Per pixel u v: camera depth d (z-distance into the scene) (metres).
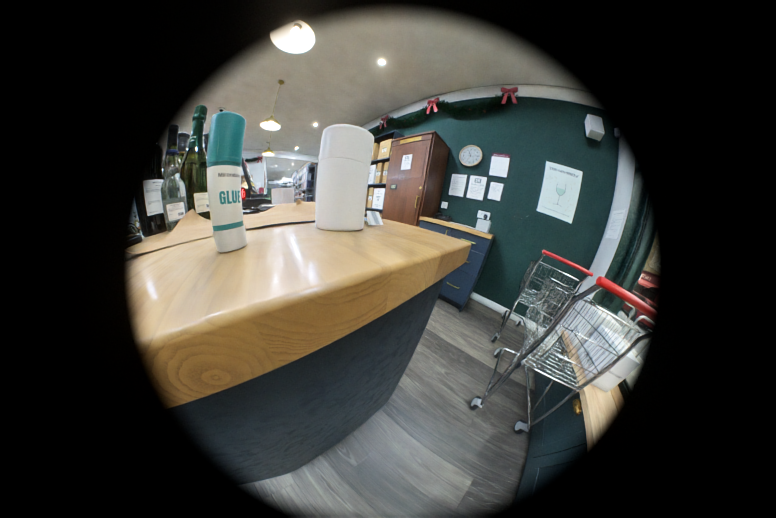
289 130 2.060
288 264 0.062
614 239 0.364
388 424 0.485
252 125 1.390
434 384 0.723
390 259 0.089
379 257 0.090
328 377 0.108
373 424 0.477
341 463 0.272
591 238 0.618
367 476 0.236
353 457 0.309
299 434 0.109
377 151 1.922
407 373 0.788
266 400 0.060
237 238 0.064
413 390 0.681
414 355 0.927
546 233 0.982
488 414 0.502
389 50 0.483
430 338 1.093
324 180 0.123
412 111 1.540
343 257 0.081
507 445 0.300
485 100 0.859
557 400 0.307
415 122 1.542
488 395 0.486
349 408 0.198
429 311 0.262
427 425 0.486
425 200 1.524
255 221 0.157
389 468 0.280
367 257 0.087
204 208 0.160
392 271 0.081
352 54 0.513
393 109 1.628
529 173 0.931
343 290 0.059
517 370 0.763
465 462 0.279
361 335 0.121
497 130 0.965
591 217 0.575
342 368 0.120
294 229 0.137
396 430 0.459
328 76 0.802
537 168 0.849
